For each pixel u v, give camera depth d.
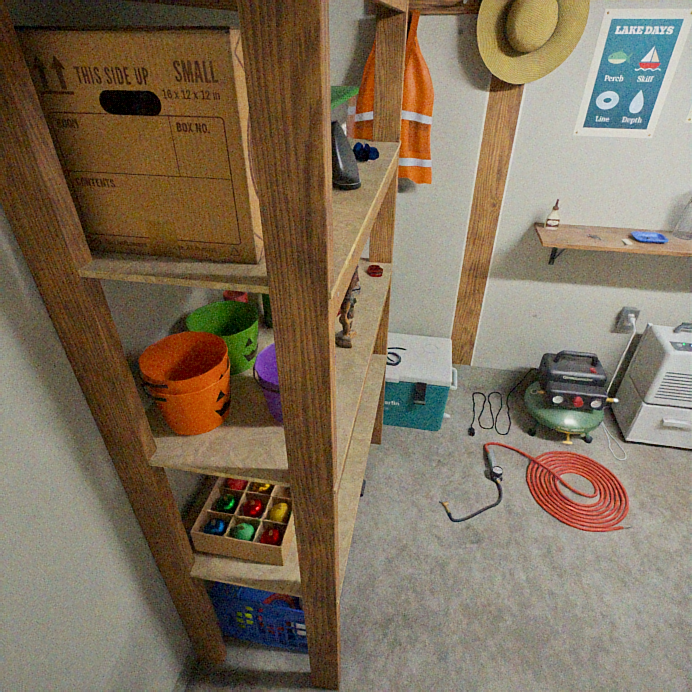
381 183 1.090
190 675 1.475
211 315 1.217
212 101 0.584
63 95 0.614
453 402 2.567
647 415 2.182
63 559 0.854
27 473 0.751
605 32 1.671
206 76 0.569
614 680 1.467
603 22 1.656
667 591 1.701
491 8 1.628
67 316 0.749
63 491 0.836
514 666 1.499
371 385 1.813
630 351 2.371
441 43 1.781
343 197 0.996
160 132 0.619
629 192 1.955
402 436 2.351
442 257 2.271
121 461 0.952
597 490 2.060
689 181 1.891
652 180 1.913
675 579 1.739
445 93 1.873
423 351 2.353
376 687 1.450
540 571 1.764
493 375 2.611
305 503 0.918
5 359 0.689
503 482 2.112
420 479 2.125
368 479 2.125
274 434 1.001
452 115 1.913
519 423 2.431
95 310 0.738
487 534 1.893
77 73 0.595
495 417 2.468
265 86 0.502
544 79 1.786
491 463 2.175
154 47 0.561
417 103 1.835
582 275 2.193
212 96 0.581
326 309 0.650
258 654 1.526
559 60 1.683
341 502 1.362
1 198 0.645
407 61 1.752
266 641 1.535
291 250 0.608
